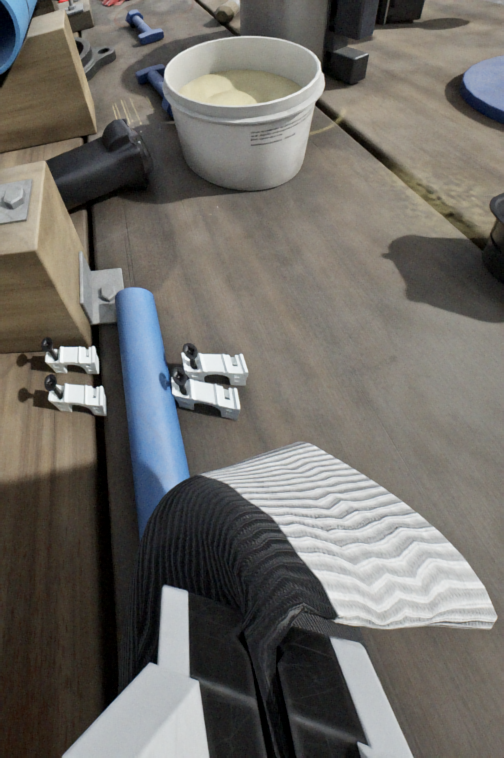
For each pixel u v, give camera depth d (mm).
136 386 187
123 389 209
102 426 218
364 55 341
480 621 67
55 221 221
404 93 329
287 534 69
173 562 76
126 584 151
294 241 249
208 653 54
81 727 129
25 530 174
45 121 429
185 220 291
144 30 614
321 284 222
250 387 192
